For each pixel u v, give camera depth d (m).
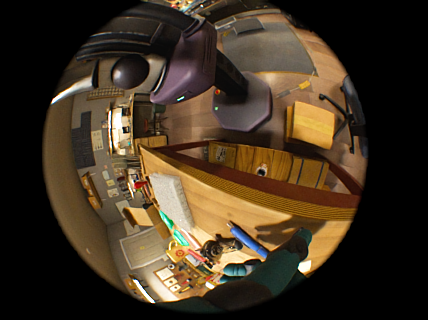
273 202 0.068
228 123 0.716
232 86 0.486
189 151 1.529
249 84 0.525
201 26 0.078
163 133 2.131
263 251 0.055
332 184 0.252
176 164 0.175
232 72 0.368
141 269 0.470
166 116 1.917
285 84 0.484
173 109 1.681
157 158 0.217
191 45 0.115
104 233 0.751
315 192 0.092
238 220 0.085
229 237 0.098
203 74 0.150
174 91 0.184
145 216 0.436
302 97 0.412
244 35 0.472
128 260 0.526
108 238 0.750
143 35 0.073
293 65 0.336
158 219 0.372
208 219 0.122
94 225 0.570
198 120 1.278
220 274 0.109
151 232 1.541
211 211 0.113
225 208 0.096
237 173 0.229
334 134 0.217
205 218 0.127
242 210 0.081
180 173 0.148
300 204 0.052
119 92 1.238
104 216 1.123
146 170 0.366
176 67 0.158
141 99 1.744
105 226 1.003
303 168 0.329
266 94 0.468
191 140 1.449
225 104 0.698
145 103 1.851
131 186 1.870
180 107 1.517
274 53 0.401
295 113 0.305
